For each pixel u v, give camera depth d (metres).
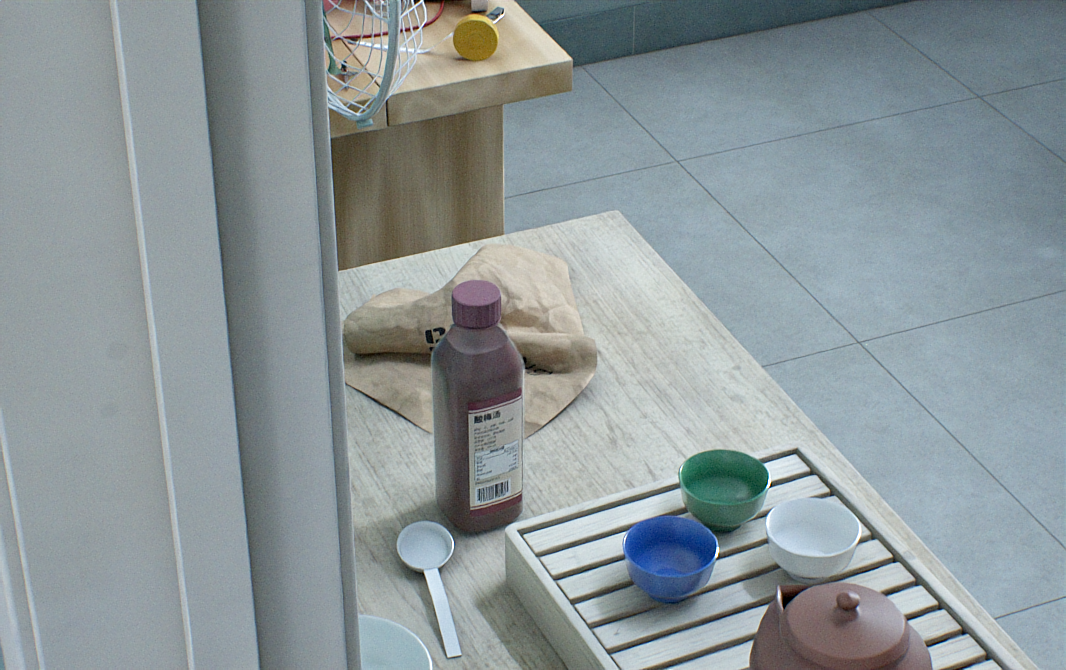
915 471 2.891
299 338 0.826
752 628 1.448
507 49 2.386
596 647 1.427
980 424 2.981
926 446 2.938
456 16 2.458
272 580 0.883
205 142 0.754
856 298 3.253
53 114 0.736
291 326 0.821
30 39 0.719
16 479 0.807
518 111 3.765
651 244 3.387
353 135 2.399
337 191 2.429
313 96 0.778
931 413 3.003
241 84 0.759
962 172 3.580
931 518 2.806
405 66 2.351
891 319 3.205
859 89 3.834
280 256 0.803
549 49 2.386
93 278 0.776
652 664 1.419
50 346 0.783
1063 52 3.958
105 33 0.728
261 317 0.814
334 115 2.282
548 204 3.492
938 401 3.027
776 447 1.614
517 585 1.534
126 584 0.854
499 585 1.557
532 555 1.508
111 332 0.791
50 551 0.831
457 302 1.515
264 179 0.783
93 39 0.728
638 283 1.902
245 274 0.801
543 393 1.739
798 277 3.304
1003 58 3.938
